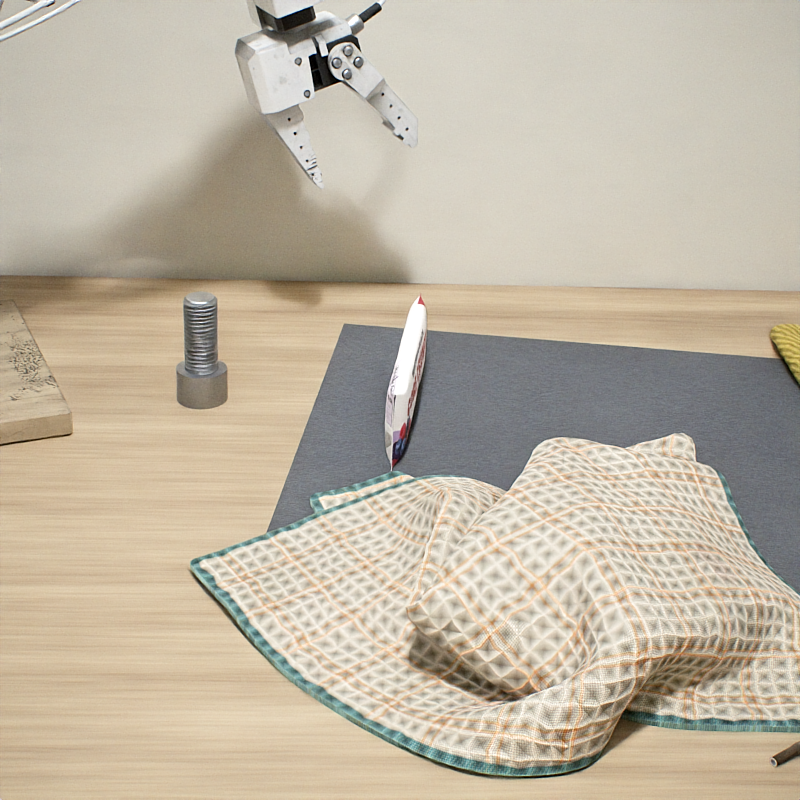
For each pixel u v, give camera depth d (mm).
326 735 605
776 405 893
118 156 1017
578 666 608
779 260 1074
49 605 681
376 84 887
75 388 885
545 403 882
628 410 878
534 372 921
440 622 615
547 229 1055
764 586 663
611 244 1062
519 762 583
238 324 981
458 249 1059
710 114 1024
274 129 889
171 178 1026
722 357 954
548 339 979
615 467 706
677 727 617
